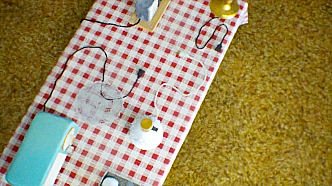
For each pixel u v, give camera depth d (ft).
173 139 4.474
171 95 4.631
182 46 4.830
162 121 4.530
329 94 7.397
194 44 4.850
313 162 6.969
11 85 7.007
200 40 4.873
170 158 4.413
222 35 4.917
